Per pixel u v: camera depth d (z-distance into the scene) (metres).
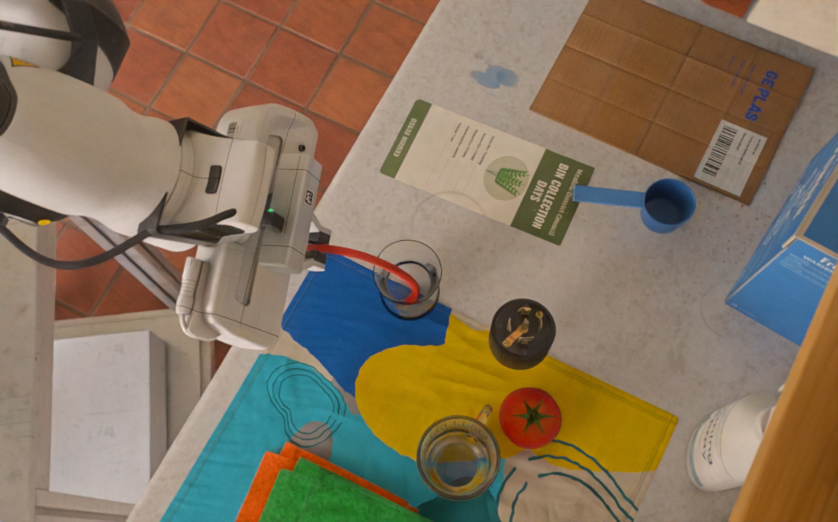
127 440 1.562
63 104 0.569
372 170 0.985
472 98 1.008
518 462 0.886
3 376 0.934
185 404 1.680
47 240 1.010
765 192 0.965
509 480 0.881
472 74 1.016
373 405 0.906
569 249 0.952
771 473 0.403
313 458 0.886
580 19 1.029
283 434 0.900
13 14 0.630
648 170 0.976
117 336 1.618
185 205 0.639
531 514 0.871
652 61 1.011
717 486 0.818
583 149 0.986
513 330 0.833
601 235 0.956
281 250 0.675
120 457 1.554
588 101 0.998
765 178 0.970
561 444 0.890
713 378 0.907
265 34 2.085
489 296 0.938
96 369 1.601
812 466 0.403
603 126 0.988
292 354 0.924
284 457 0.889
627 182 0.973
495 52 1.025
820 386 0.414
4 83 0.553
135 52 2.079
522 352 0.826
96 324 1.731
